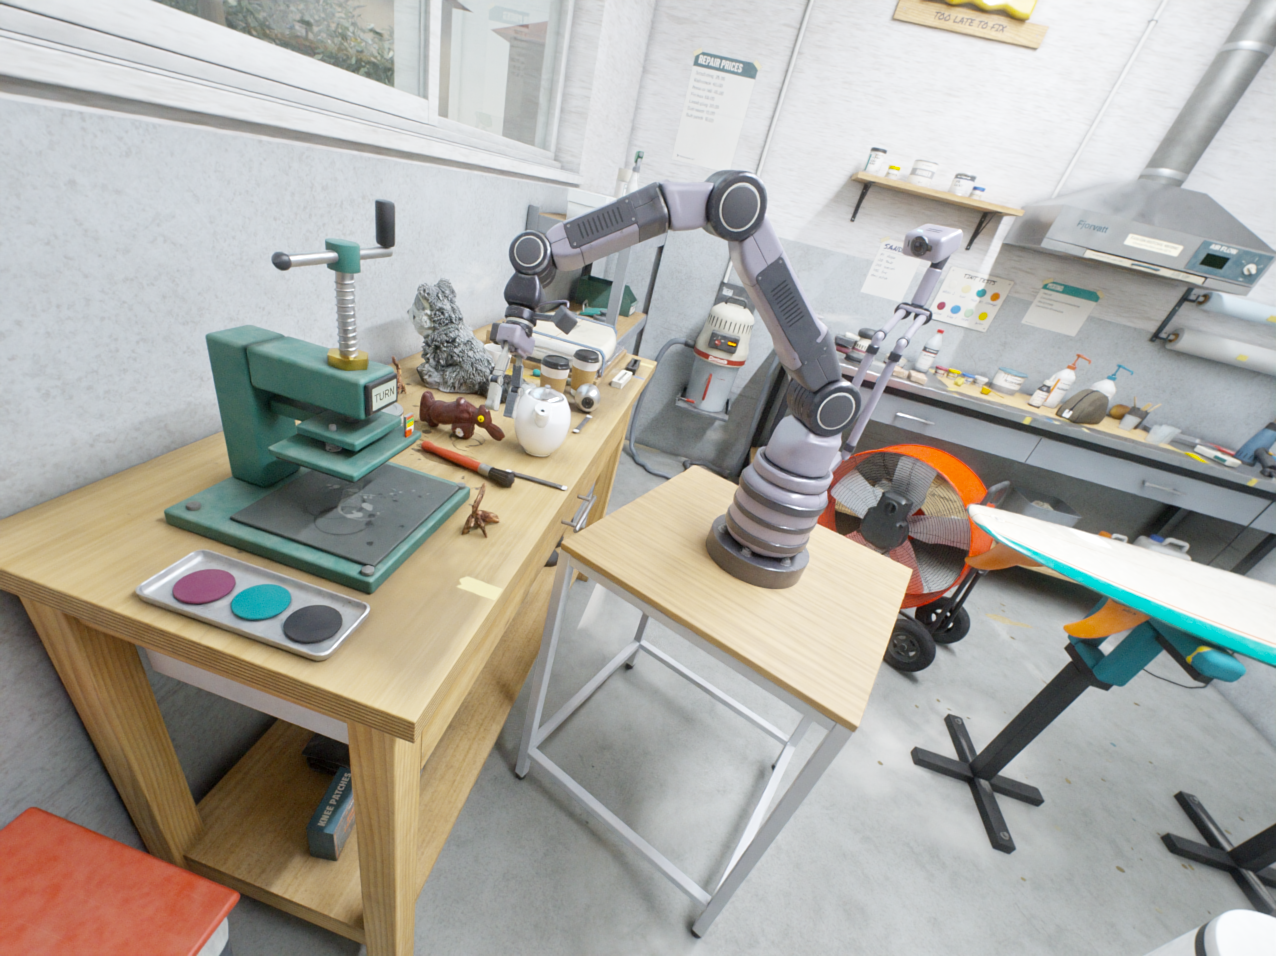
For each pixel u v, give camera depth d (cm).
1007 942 133.7
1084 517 302.7
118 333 66.5
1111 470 236.3
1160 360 259.4
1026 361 273.0
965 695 208.1
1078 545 130.2
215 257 75.7
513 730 154.1
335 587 62.4
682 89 253.4
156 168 65.0
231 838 98.7
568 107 201.6
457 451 96.1
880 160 237.6
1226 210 208.0
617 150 253.0
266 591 58.7
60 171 56.3
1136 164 228.5
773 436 97.6
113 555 59.4
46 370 60.4
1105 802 178.0
